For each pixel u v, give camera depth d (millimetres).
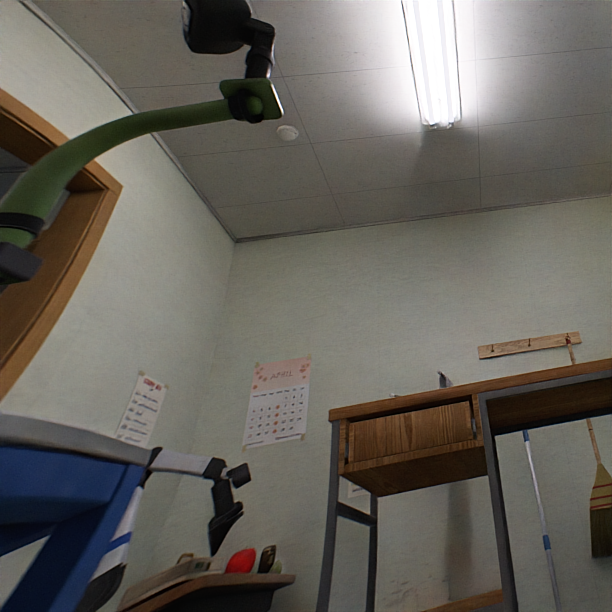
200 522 2424
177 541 2396
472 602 1327
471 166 3129
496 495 1453
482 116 2812
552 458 2567
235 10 670
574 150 3169
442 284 3144
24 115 1893
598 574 2304
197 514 2441
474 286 3138
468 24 2345
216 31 675
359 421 1650
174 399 2482
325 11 2185
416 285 3138
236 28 693
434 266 3220
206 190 2924
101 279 2096
